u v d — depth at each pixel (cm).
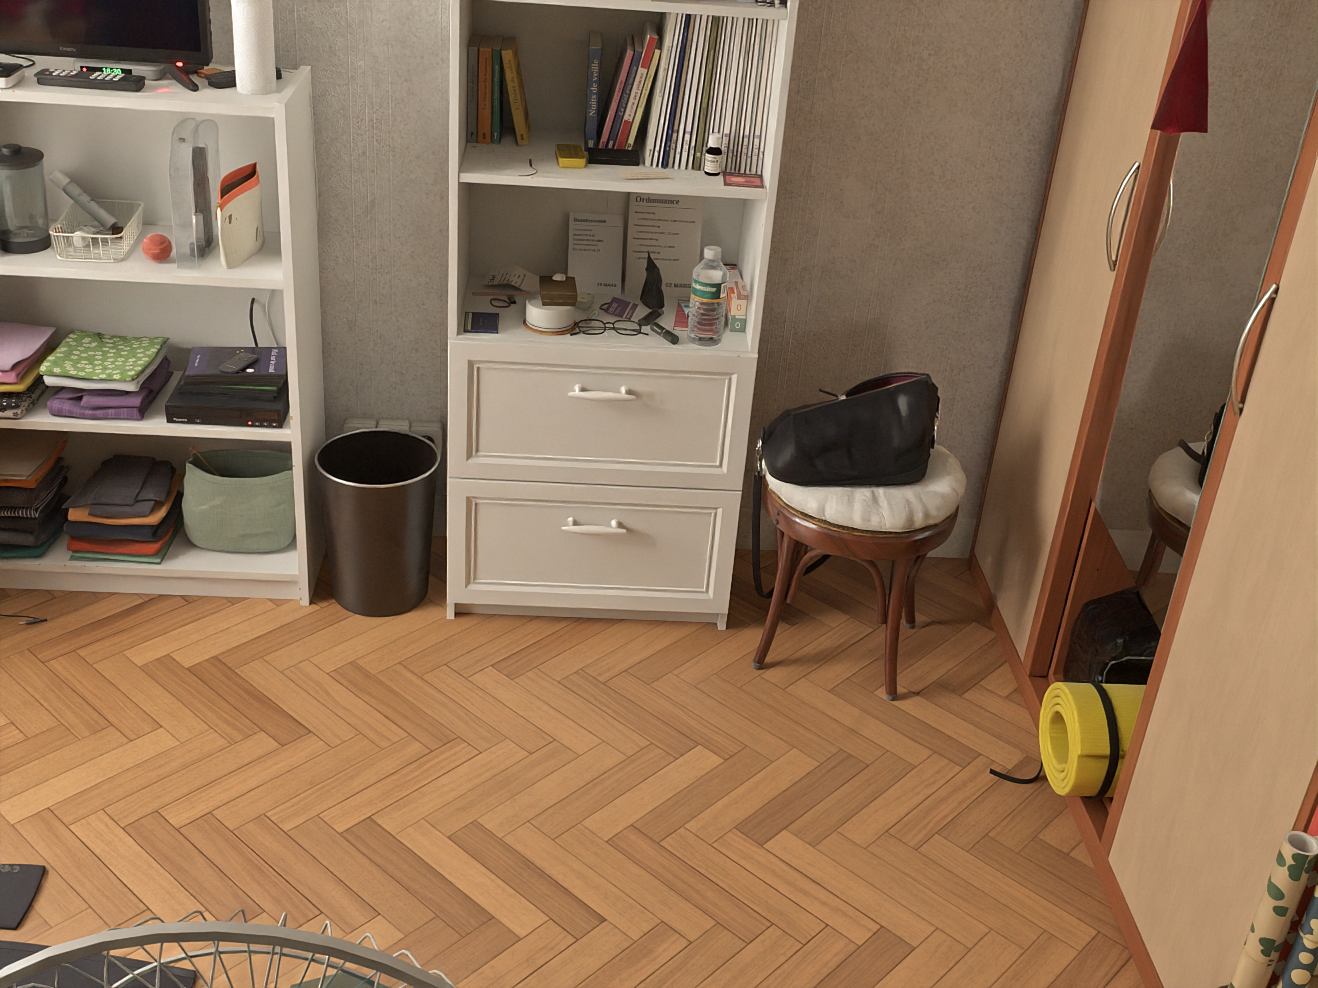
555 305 280.4
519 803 260.3
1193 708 220.3
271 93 266.0
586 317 286.1
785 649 307.8
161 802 253.9
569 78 286.3
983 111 295.5
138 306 304.1
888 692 294.0
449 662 295.2
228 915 232.6
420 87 288.9
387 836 250.7
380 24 282.7
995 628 318.7
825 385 324.0
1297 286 194.9
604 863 248.8
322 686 285.4
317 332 303.9
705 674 298.0
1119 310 257.6
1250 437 206.1
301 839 248.6
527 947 231.4
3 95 255.5
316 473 310.7
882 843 258.2
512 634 305.3
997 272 312.5
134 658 288.8
